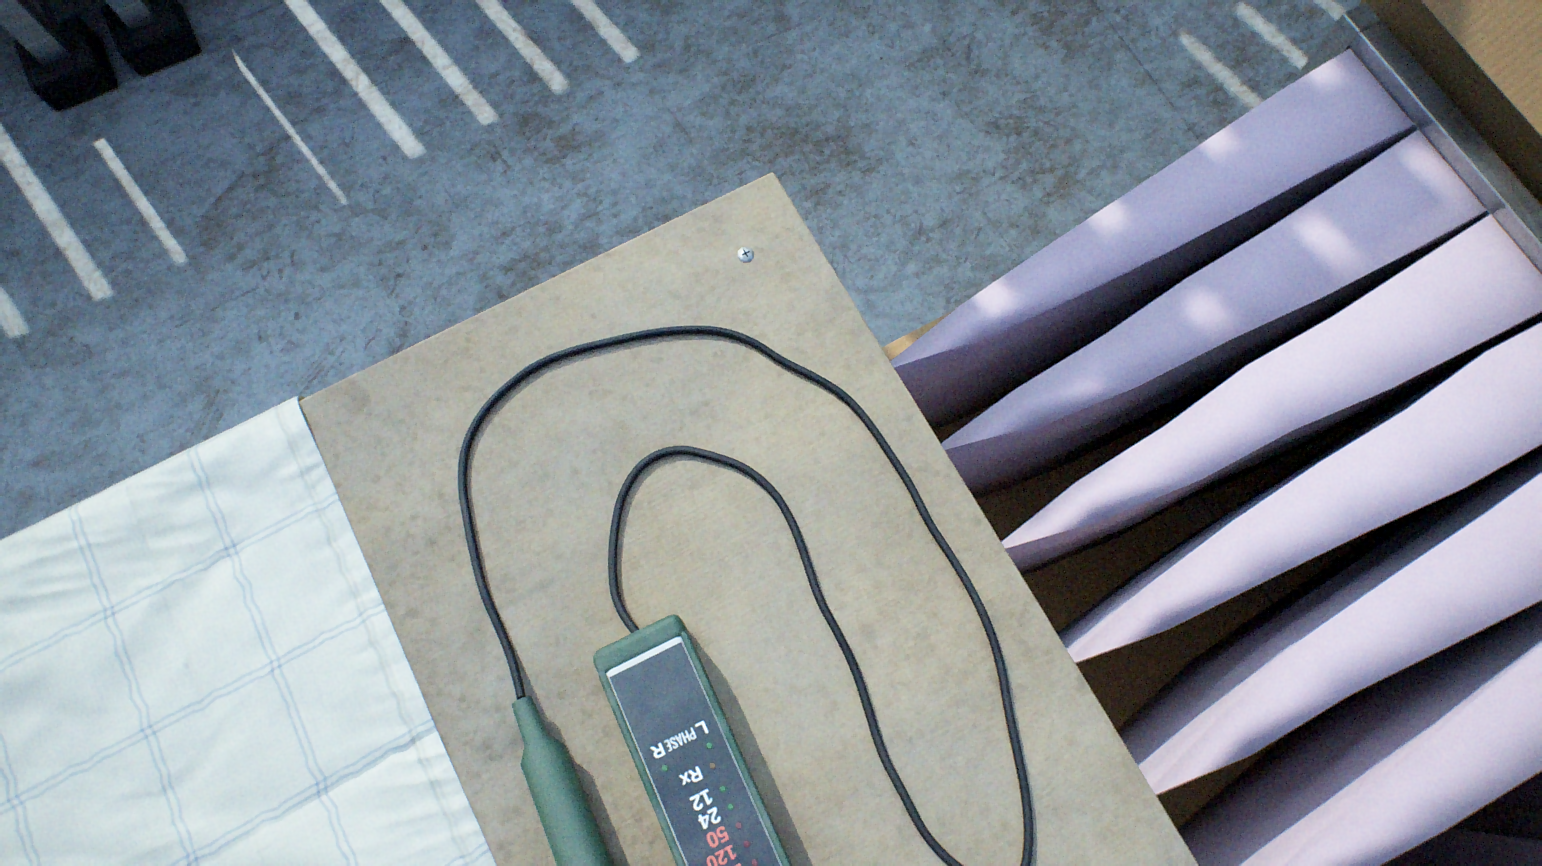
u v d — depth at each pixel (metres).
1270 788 0.865
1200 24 1.641
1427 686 0.834
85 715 0.495
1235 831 0.838
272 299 1.456
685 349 0.563
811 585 0.520
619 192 1.521
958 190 1.535
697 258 0.580
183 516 0.526
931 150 1.556
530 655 0.510
